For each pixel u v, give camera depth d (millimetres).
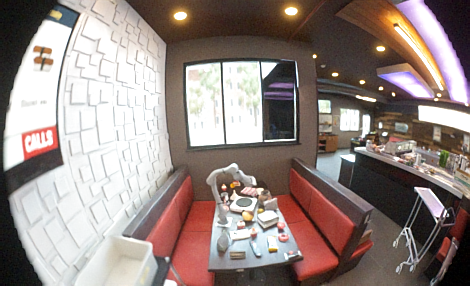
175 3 846
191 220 1753
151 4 734
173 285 666
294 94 2071
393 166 1652
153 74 1440
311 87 1992
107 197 730
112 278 390
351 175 2894
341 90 4060
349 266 1003
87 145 587
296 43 1810
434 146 2055
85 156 571
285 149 2187
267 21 1362
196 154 2109
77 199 449
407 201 1233
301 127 2127
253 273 1201
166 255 982
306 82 1971
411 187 1189
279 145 2143
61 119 348
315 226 1505
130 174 1085
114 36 612
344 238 901
